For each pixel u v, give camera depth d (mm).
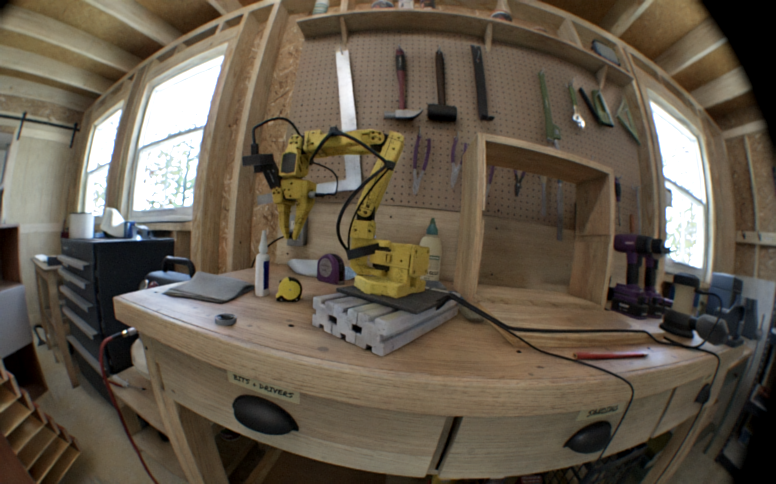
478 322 388
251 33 973
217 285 447
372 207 361
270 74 998
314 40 806
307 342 278
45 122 875
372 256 387
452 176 743
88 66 876
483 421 228
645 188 622
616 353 208
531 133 689
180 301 358
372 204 359
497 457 228
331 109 832
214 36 928
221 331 274
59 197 1364
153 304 319
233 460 754
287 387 243
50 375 747
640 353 189
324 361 238
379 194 364
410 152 796
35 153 887
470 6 747
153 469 624
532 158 512
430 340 308
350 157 808
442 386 210
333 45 794
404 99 741
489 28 585
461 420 234
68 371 785
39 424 245
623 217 622
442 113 700
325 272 641
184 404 325
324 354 253
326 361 239
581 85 585
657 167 535
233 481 731
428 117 729
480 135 488
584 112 608
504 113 702
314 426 271
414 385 215
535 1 551
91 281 634
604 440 169
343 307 294
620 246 454
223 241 1174
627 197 604
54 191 1278
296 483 646
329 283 641
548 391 187
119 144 1216
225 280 462
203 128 1056
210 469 428
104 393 737
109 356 691
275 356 241
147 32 793
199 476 391
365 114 810
